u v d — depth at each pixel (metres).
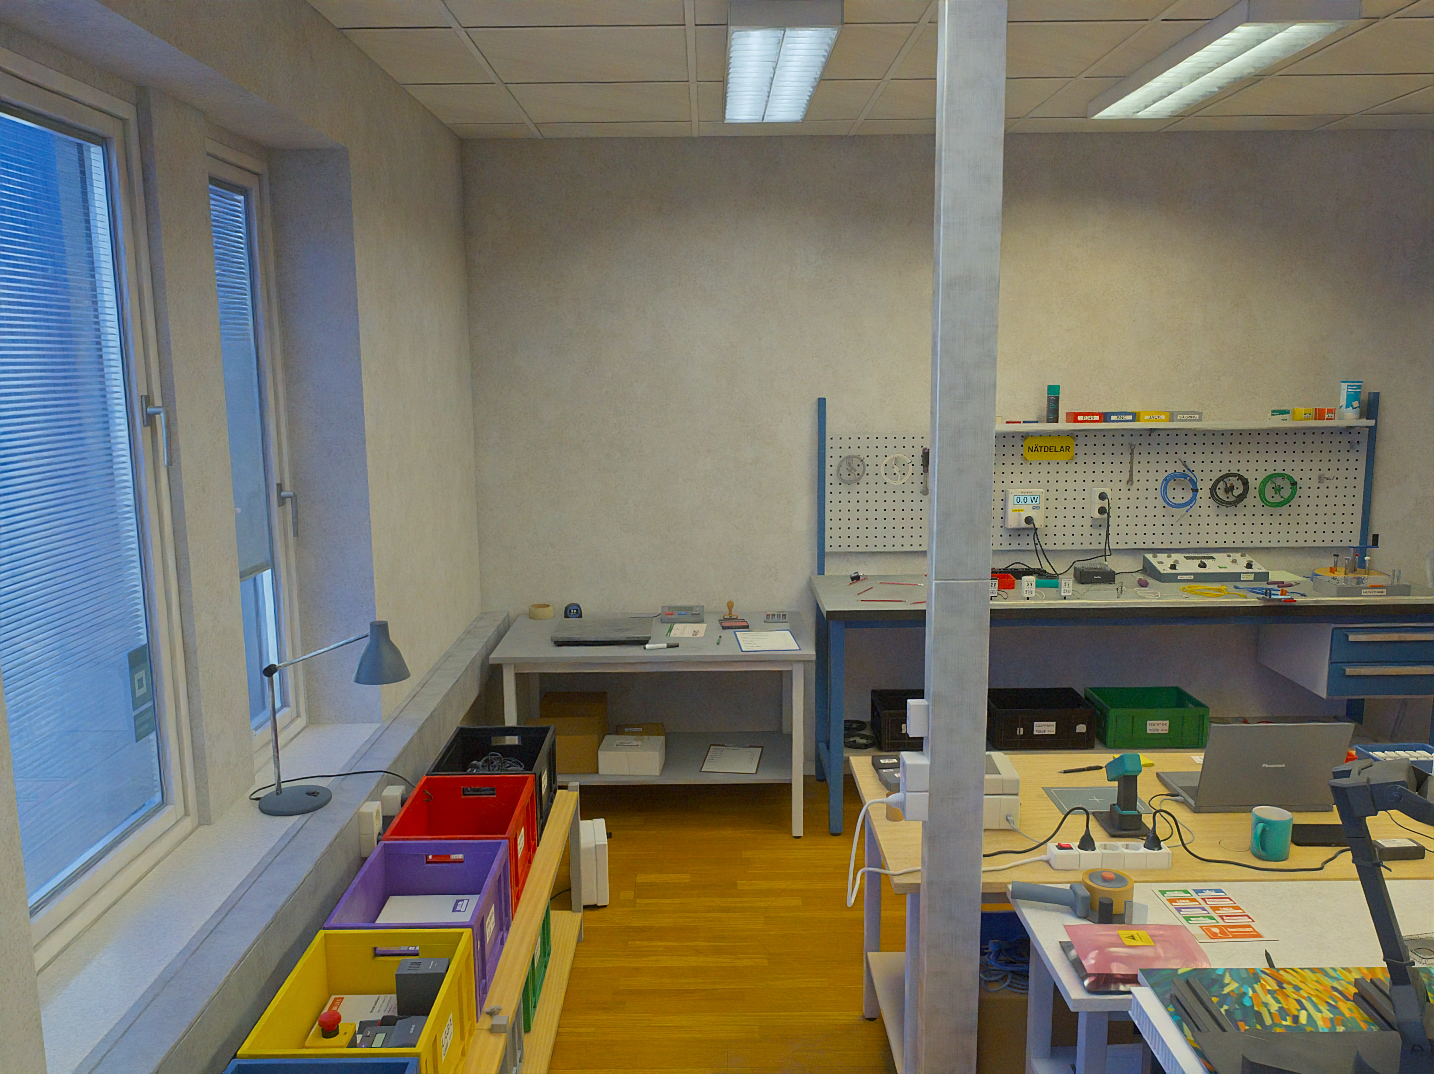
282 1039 1.981
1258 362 4.694
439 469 4.123
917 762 2.188
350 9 2.856
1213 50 3.123
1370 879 1.360
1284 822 2.396
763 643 4.282
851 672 4.901
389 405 3.483
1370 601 4.145
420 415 3.858
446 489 4.230
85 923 2.159
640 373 4.695
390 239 3.513
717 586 4.839
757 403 4.716
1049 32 3.124
